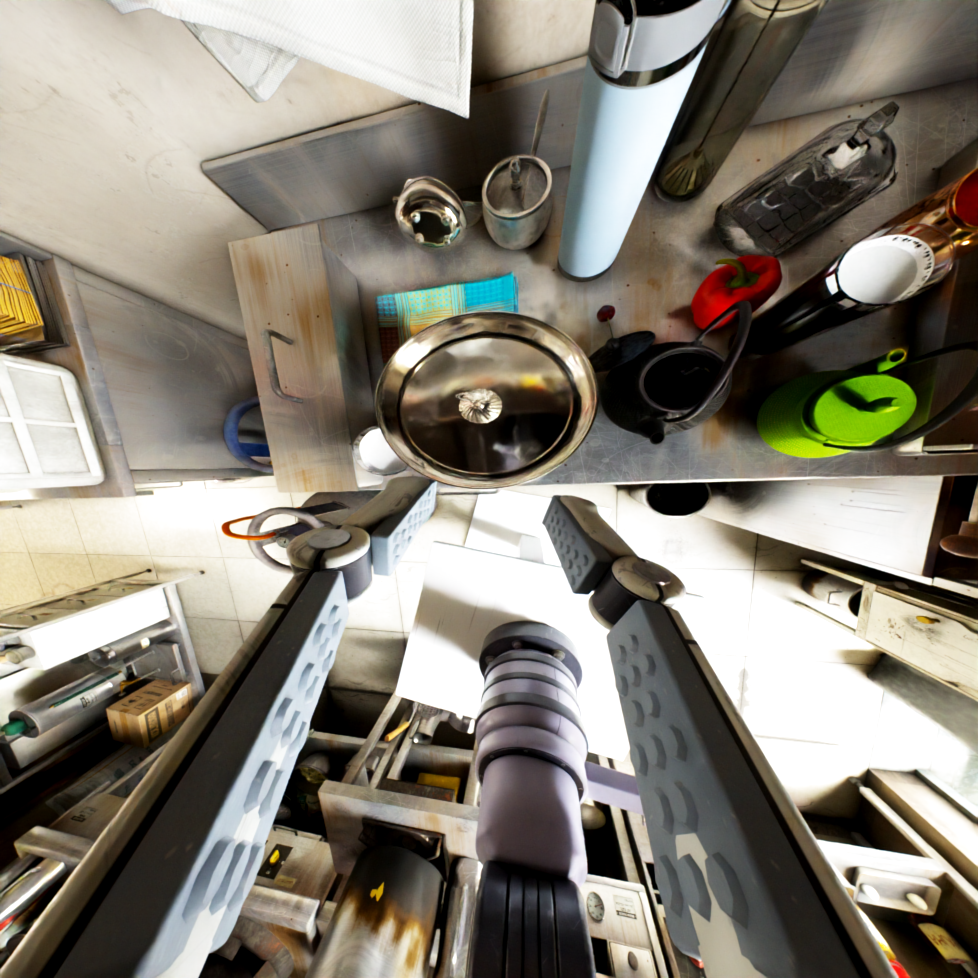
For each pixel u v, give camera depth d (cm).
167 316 61.6
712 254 34.4
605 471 41.0
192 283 55.6
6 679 131.1
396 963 55.5
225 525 62.2
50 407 46.7
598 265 33.5
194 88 27.7
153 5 14.2
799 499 63.7
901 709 115.8
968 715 88.8
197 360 67.0
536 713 34.7
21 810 146.1
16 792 155.4
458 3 16.0
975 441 33.1
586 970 18.3
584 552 5.4
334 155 33.0
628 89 17.7
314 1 15.5
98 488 54.4
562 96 28.4
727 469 38.3
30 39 24.2
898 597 82.4
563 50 26.1
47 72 26.2
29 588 196.8
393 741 130.7
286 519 149.9
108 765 138.8
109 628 130.9
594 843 117.6
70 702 126.6
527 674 40.7
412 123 30.2
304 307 35.5
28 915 93.8
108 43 24.6
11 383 43.1
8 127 30.2
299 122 30.7
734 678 125.1
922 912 96.7
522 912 20.7
